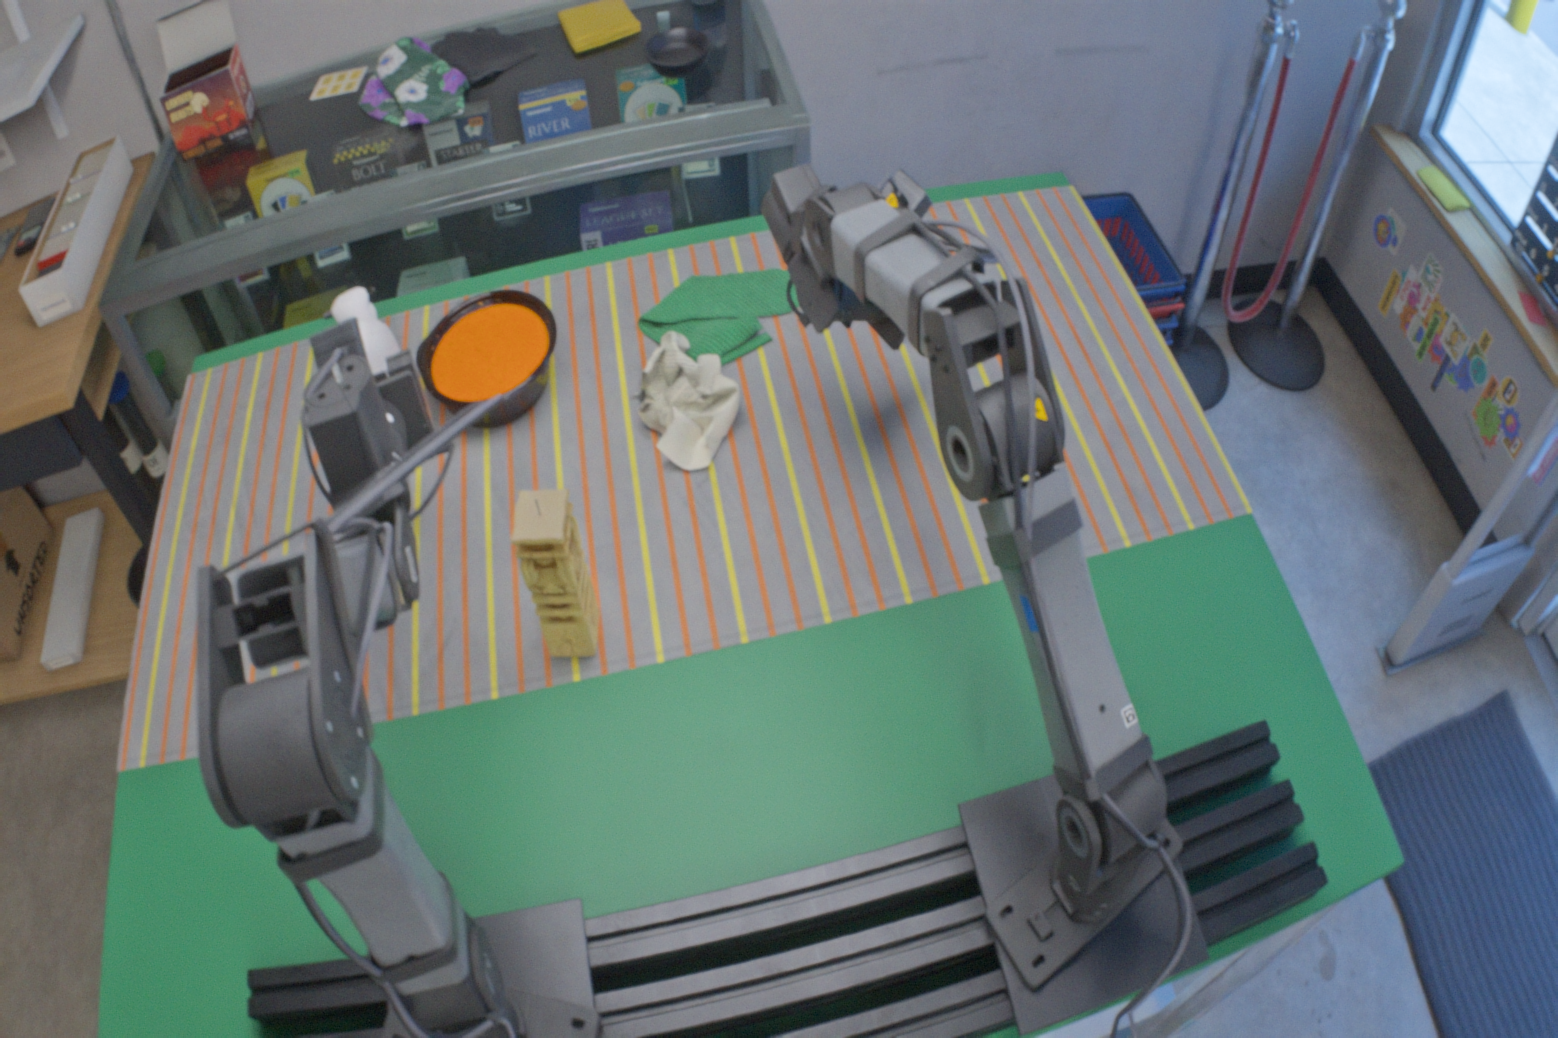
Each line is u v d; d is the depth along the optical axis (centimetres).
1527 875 158.6
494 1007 64.3
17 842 174.3
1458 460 206.8
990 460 66.7
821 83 187.5
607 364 120.0
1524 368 178.0
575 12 155.6
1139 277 212.6
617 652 98.0
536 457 112.3
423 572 104.0
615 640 98.8
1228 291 224.9
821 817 88.0
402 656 98.2
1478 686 185.0
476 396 111.3
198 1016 76.7
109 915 81.5
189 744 92.5
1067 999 73.2
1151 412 113.3
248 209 172.3
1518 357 179.5
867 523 105.7
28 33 131.3
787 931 80.7
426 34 160.7
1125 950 75.0
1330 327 249.2
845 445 111.6
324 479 111.9
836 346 120.3
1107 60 194.5
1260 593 98.8
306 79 157.0
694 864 85.9
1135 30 189.9
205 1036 75.7
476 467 111.8
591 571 103.4
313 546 47.4
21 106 116.4
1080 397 114.8
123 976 78.1
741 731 93.0
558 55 168.8
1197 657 95.1
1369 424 229.0
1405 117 204.9
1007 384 66.0
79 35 136.6
